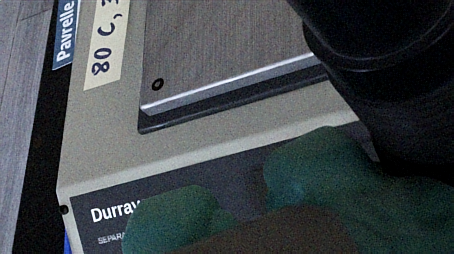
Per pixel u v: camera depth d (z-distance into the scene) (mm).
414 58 117
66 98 489
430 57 117
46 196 460
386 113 127
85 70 375
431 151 133
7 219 1616
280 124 300
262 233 54
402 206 133
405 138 132
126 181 332
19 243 455
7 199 1643
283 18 309
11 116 1757
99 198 339
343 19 114
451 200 129
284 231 53
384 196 139
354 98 130
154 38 343
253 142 305
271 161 152
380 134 135
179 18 340
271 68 302
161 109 329
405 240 120
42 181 468
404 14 114
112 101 355
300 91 302
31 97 1749
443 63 119
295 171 145
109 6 385
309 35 129
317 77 296
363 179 144
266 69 303
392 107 125
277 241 52
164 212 152
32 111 1725
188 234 148
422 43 117
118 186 334
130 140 339
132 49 363
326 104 293
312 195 144
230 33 320
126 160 335
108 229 337
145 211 155
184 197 154
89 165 345
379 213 132
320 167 144
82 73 375
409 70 119
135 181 330
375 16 113
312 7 114
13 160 1688
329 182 144
